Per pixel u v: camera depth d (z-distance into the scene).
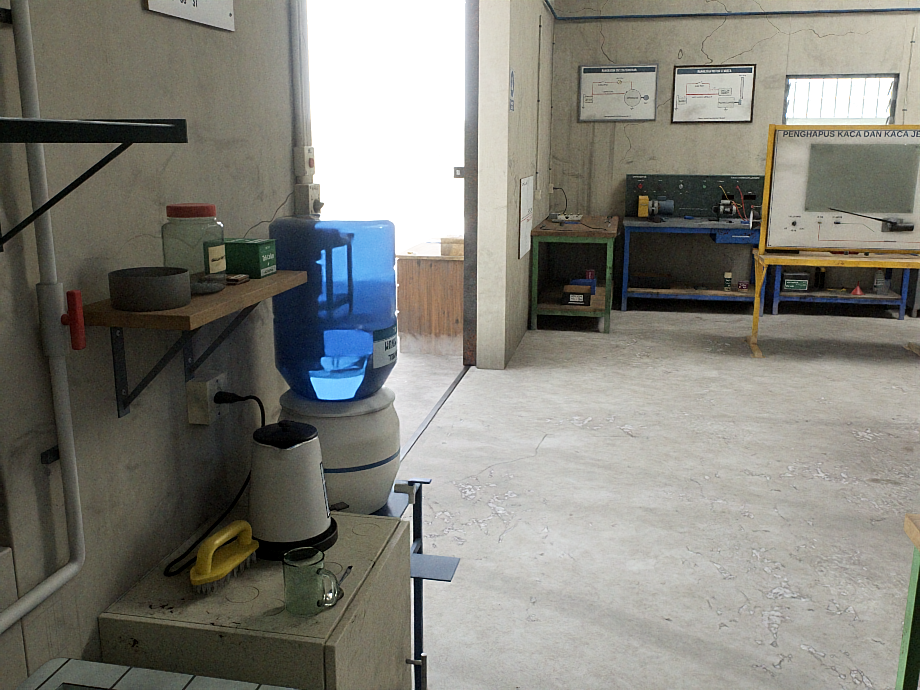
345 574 1.488
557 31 8.340
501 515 3.627
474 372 5.915
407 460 4.258
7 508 1.155
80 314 1.180
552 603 2.931
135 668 1.228
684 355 6.412
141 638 1.356
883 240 6.247
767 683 2.497
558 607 2.905
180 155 1.552
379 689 1.553
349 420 1.787
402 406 5.139
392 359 1.832
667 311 8.119
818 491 3.889
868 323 7.593
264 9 1.871
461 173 5.807
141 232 1.439
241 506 1.780
